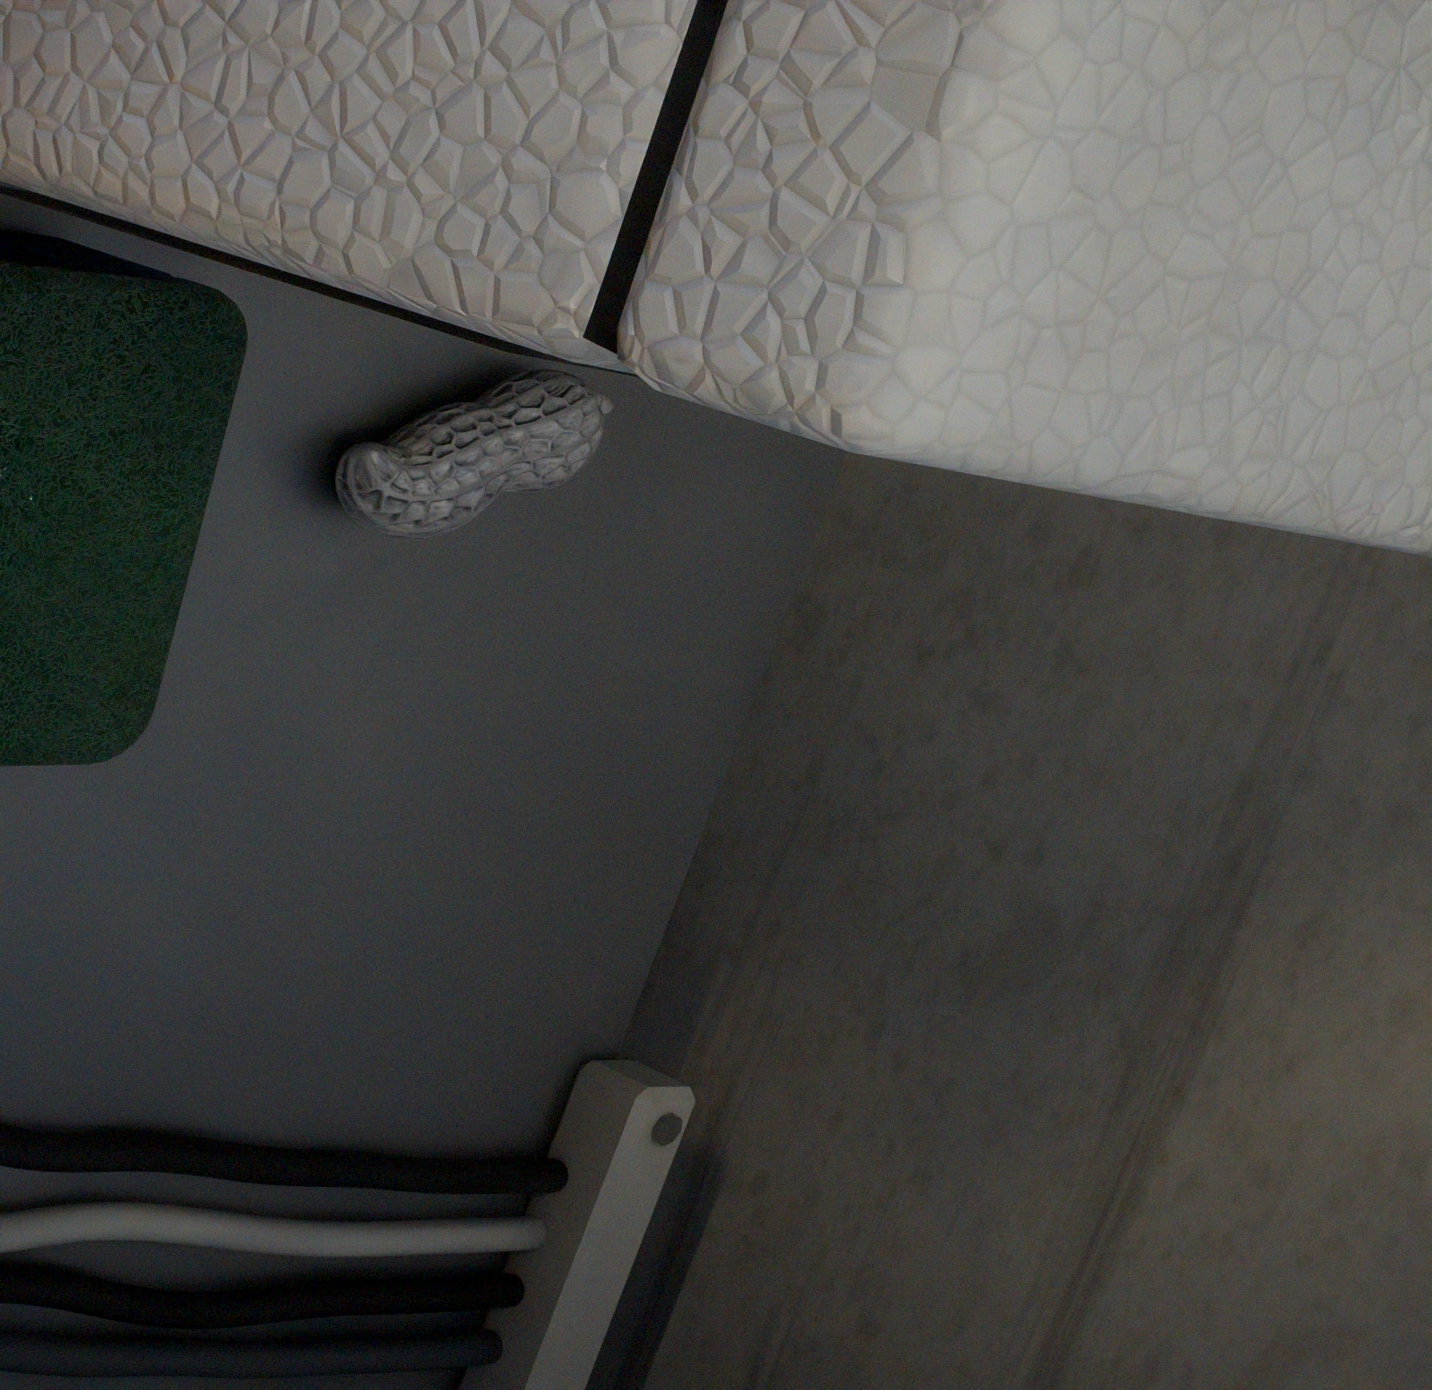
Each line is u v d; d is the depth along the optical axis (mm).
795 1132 594
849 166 246
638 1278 611
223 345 395
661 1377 606
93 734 402
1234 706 551
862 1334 581
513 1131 538
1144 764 560
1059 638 573
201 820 465
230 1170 486
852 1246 584
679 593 519
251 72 286
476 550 484
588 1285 539
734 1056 604
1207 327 268
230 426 443
